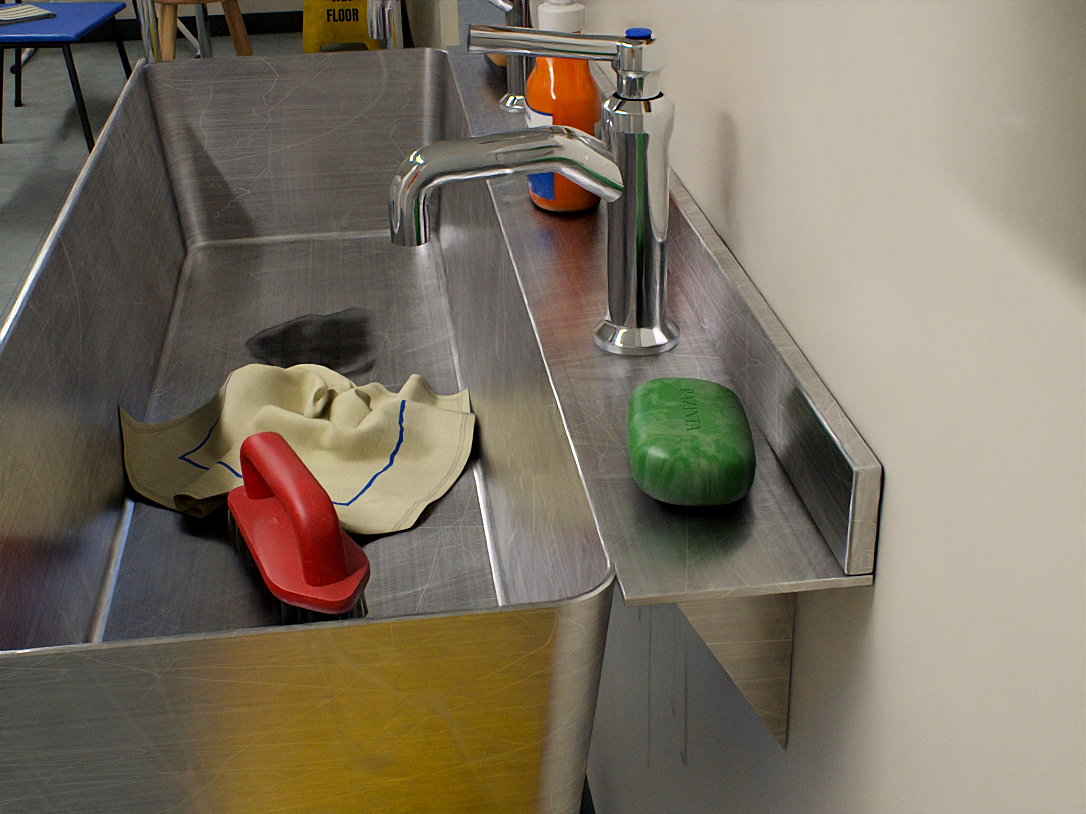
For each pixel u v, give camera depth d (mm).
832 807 677
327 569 861
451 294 1335
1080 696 418
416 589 922
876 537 585
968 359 480
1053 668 434
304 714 588
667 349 789
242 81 1449
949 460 503
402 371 1215
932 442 517
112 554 961
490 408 1019
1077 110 394
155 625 893
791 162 662
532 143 739
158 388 1193
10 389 806
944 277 495
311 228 1508
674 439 632
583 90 962
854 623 622
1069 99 397
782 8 658
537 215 994
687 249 835
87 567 900
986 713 488
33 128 4409
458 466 1059
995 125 445
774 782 782
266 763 599
